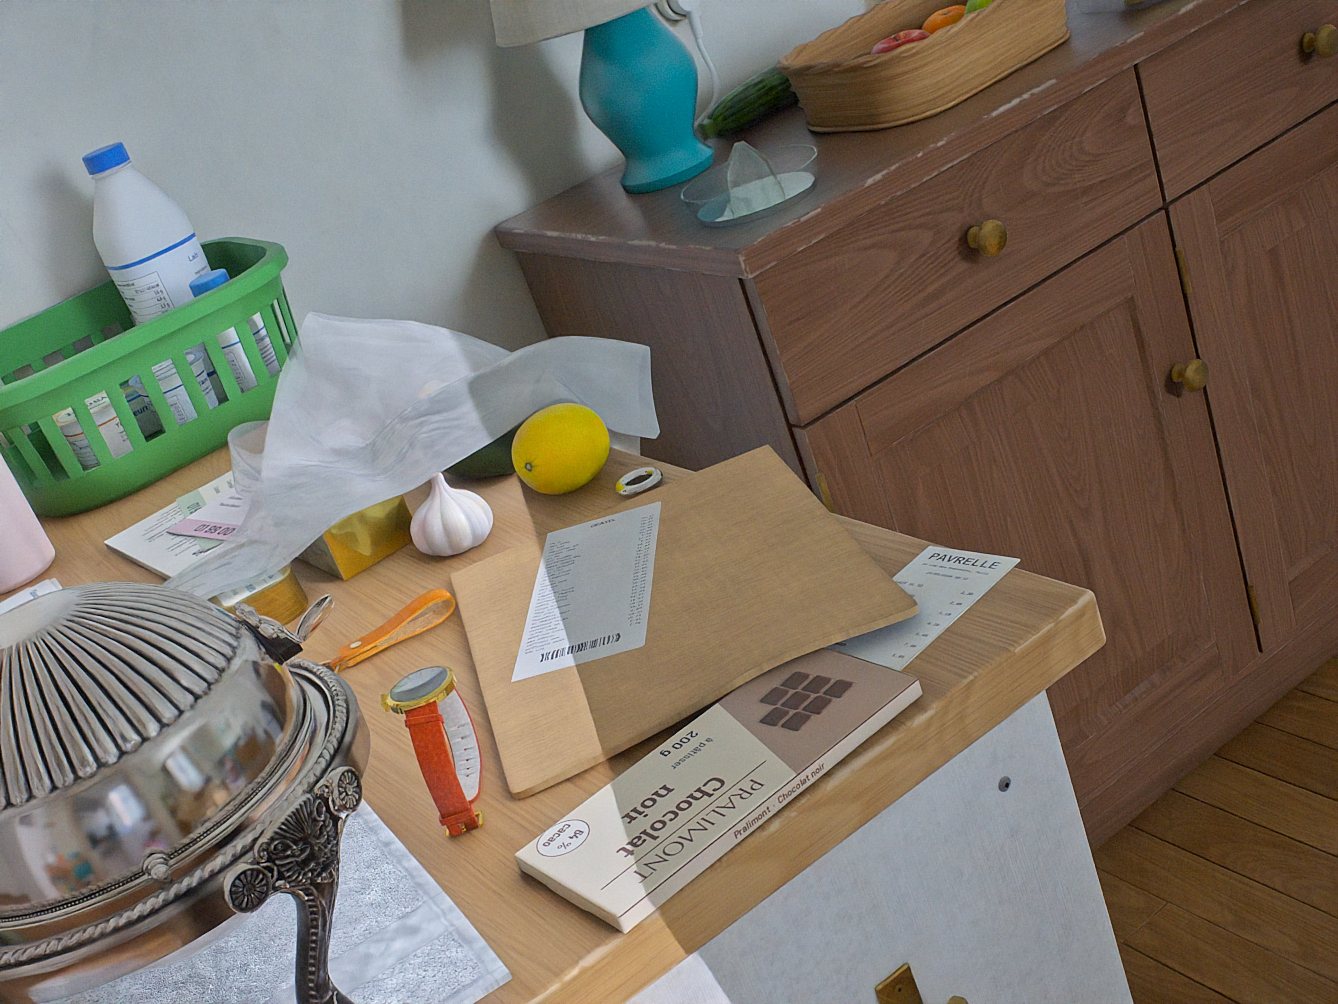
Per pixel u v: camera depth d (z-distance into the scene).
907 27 1.811
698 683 0.816
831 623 0.818
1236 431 1.852
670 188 1.698
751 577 0.907
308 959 0.648
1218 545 1.875
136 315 1.549
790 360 1.505
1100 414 1.734
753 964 0.755
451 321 1.830
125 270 1.512
